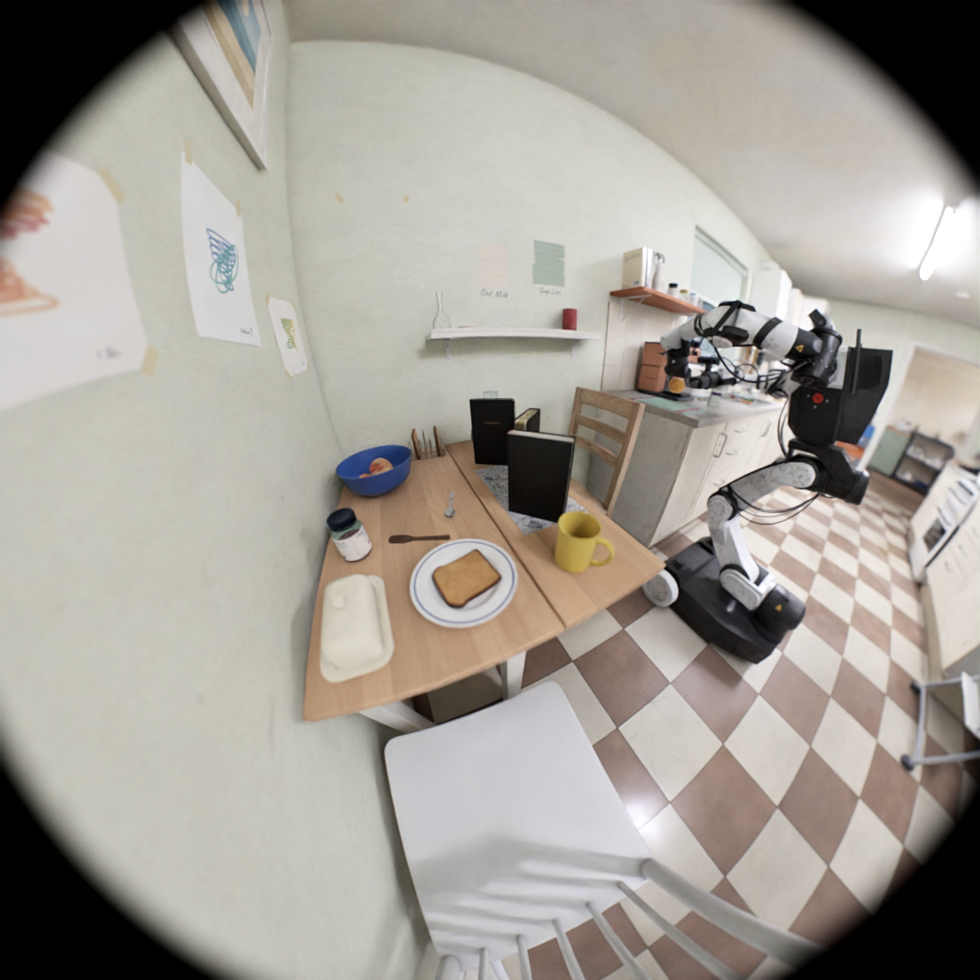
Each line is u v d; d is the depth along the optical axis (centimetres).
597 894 13.2
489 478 77.2
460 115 42.7
